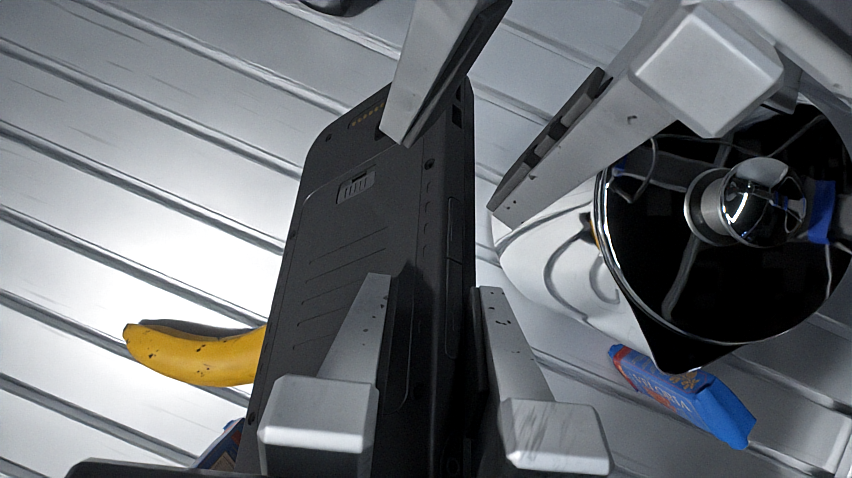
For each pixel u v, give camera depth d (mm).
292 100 355
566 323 363
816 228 186
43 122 345
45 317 349
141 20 362
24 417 340
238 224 363
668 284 183
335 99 357
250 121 353
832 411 373
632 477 375
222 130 352
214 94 352
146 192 360
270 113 354
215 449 288
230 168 352
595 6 369
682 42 59
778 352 371
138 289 346
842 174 188
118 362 344
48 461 340
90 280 345
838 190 188
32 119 345
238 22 354
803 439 371
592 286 210
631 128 72
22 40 346
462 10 73
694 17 57
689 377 272
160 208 348
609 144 75
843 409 386
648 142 184
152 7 351
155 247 348
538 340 361
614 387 376
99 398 343
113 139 348
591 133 76
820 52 63
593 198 189
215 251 350
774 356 371
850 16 50
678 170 183
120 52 349
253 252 351
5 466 344
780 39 64
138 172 348
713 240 183
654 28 64
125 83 349
